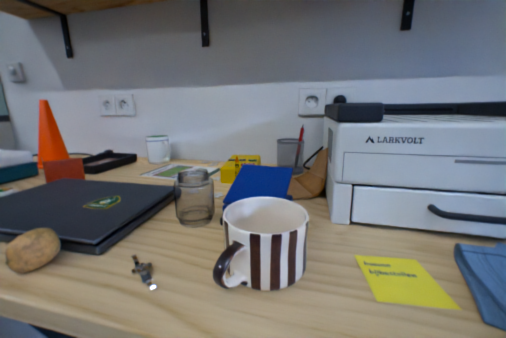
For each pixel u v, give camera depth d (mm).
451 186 336
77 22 910
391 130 342
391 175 354
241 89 795
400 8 638
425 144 334
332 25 687
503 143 311
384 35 659
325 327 209
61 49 954
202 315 222
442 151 330
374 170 359
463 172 329
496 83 617
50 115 822
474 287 244
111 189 495
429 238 346
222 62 794
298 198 493
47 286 262
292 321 215
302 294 246
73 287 260
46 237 290
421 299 237
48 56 978
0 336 507
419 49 644
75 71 958
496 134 311
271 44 742
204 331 206
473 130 317
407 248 323
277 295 245
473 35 610
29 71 1020
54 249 294
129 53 878
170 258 307
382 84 684
